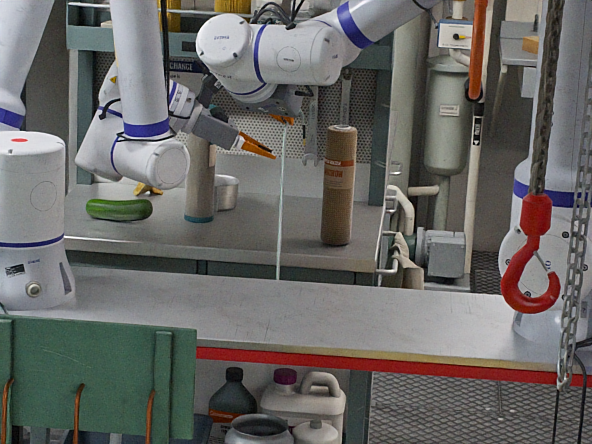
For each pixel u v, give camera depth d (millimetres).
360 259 3333
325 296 3045
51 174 2878
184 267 3390
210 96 3297
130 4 3030
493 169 6271
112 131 3215
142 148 3132
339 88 3690
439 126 5899
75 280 3067
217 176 3687
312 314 2945
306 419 3737
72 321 2068
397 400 4848
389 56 3515
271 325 2878
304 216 3613
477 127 5743
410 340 2839
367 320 2928
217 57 2774
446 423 4701
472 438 4607
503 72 5530
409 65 5784
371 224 3577
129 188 3769
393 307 3003
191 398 2080
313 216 3616
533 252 2267
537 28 5834
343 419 3919
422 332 2881
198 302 2979
